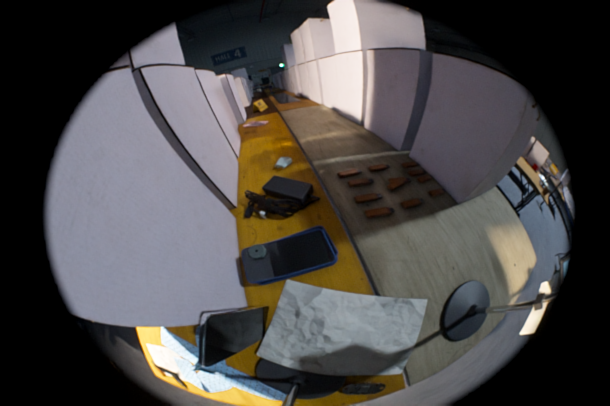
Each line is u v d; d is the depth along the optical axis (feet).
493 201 0.947
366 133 1.776
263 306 0.681
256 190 1.304
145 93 0.227
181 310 0.320
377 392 0.273
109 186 0.184
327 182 1.268
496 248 0.686
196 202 0.660
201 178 0.840
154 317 0.204
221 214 0.908
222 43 10.799
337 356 0.514
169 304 0.288
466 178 0.823
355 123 2.014
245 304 0.745
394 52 0.541
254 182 1.372
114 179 0.201
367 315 0.659
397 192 1.137
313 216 1.085
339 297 0.737
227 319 0.381
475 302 0.491
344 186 1.223
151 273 0.282
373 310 0.675
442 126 0.808
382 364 0.444
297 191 1.097
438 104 0.697
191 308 0.368
